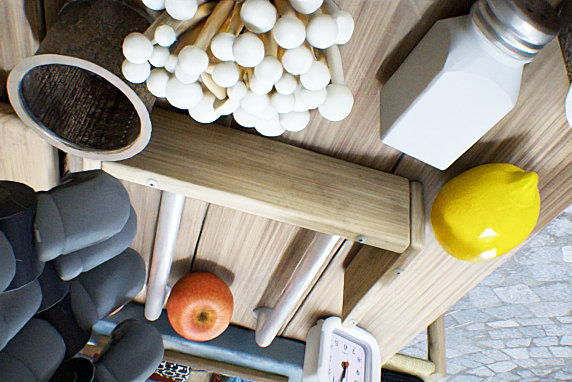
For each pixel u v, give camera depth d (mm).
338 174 389
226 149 375
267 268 535
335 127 377
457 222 361
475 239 357
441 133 302
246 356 624
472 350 2466
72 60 278
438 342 1630
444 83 277
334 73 294
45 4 329
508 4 254
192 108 302
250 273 546
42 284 105
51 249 86
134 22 314
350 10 306
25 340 110
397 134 306
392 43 319
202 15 297
